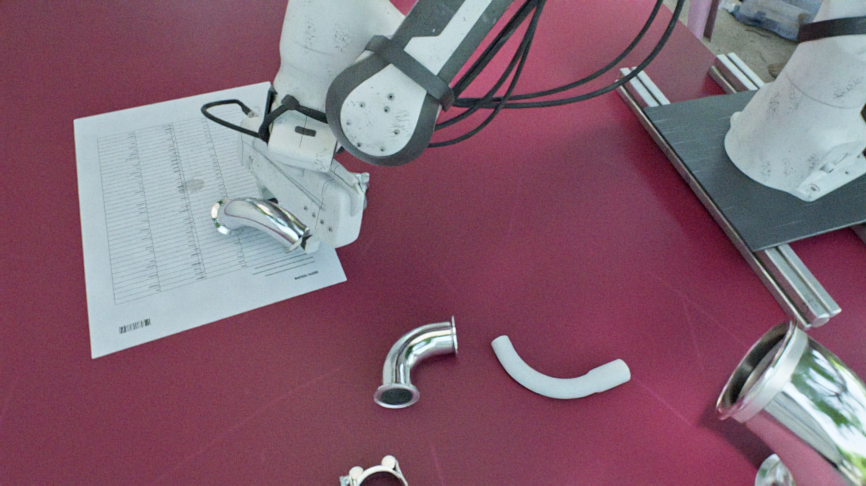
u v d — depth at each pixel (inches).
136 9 40.18
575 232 31.05
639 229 31.58
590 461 23.57
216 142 32.84
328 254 28.75
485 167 33.48
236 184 31.04
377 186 31.84
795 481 20.00
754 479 23.66
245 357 25.04
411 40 17.75
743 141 32.26
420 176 32.59
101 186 30.15
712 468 23.80
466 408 24.51
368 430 23.57
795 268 28.88
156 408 23.34
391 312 27.05
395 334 26.37
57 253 27.42
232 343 25.39
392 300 27.46
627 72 37.83
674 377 26.24
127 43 37.74
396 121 18.68
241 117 34.28
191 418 23.23
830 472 18.37
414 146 19.53
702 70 41.54
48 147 31.53
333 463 22.65
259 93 35.75
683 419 25.03
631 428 24.58
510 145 34.82
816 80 27.55
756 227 29.96
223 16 40.51
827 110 28.14
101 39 37.78
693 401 25.59
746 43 97.60
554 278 29.06
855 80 26.59
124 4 40.44
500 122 36.04
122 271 27.12
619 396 25.44
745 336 27.92
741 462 24.06
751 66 93.40
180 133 33.04
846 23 25.58
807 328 28.11
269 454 22.64
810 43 27.44
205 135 33.11
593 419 24.69
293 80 22.12
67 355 24.37
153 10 40.27
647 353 26.88
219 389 24.07
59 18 38.82
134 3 40.61
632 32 43.82
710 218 32.56
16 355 24.16
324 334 26.05
